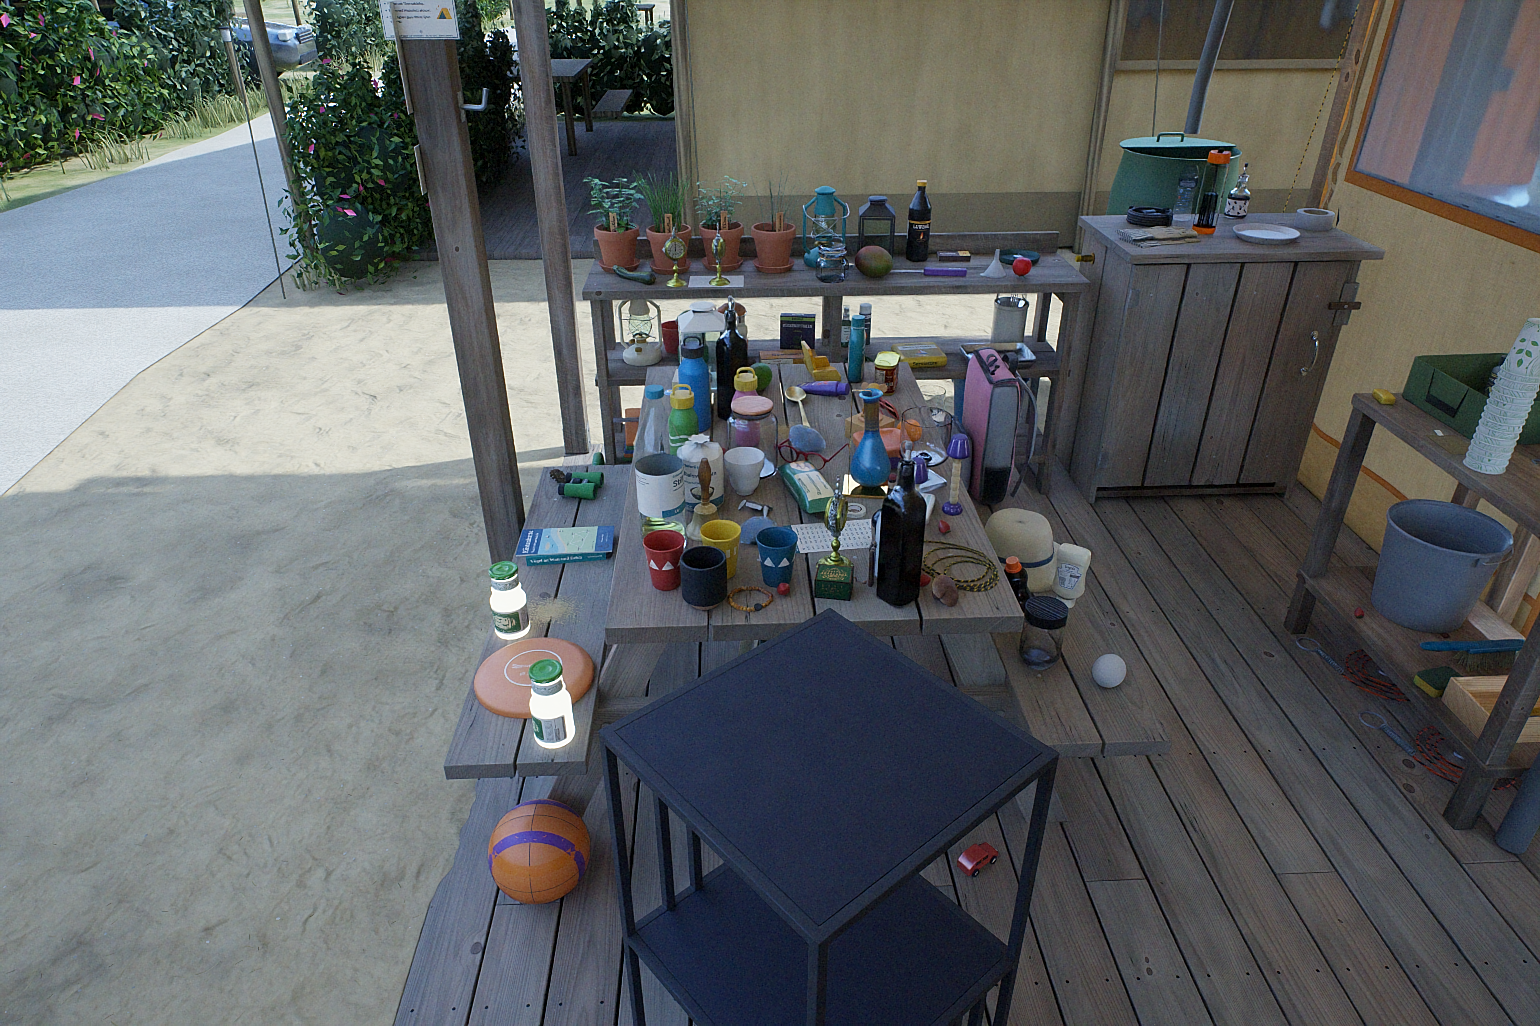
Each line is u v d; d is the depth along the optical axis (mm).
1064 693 1963
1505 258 2690
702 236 3268
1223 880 2113
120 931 2016
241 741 2498
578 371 3734
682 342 2450
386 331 5187
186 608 3004
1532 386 2049
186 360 4822
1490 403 2112
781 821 1107
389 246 5635
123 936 2006
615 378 3311
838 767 1180
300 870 2147
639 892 2091
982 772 1172
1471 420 2289
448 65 2045
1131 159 3856
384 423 4175
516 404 4349
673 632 1667
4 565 3215
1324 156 3509
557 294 3581
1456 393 2331
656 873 2134
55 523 3450
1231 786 2350
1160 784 2356
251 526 3436
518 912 2049
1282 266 3111
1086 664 2042
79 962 1955
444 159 2135
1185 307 3165
